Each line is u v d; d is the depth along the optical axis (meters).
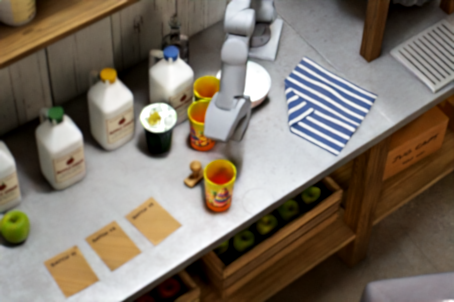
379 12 3.238
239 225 2.983
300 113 3.237
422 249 3.891
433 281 2.975
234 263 3.351
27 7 2.599
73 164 2.942
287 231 3.467
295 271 3.551
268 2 3.301
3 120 3.048
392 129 3.262
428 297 2.957
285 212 3.512
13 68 2.945
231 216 2.994
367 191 3.491
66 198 2.974
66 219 2.933
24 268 2.830
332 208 3.598
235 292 3.481
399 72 3.382
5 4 2.567
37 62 2.994
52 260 2.851
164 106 3.057
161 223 2.955
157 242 2.917
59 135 2.856
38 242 2.881
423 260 3.863
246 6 2.834
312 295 3.730
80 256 2.867
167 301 3.297
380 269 3.822
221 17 3.436
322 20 3.484
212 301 3.453
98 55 3.146
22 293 2.785
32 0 2.606
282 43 3.406
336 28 3.469
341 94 3.299
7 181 2.847
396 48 3.422
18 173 3.007
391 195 3.777
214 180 3.004
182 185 3.040
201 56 3.338
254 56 3.352
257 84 3.272
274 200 3.041
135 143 3.111
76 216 2.942
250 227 3.545
